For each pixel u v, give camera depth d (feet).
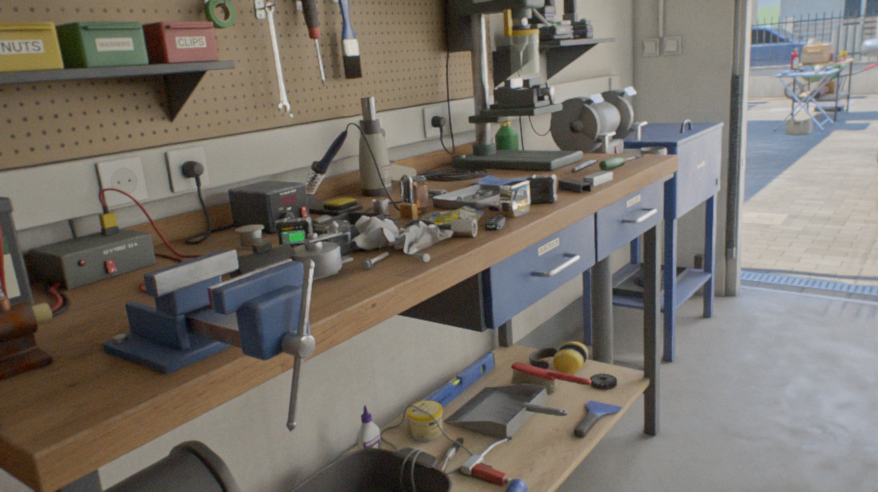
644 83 10.855
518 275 4.395
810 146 24.426
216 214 4.941
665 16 10.412
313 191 5.667
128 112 4.311
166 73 4.146
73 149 4.067
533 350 7.984
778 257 12.677
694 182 8.768
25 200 3.822
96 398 2.411
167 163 4.472
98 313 3.311
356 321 3.153
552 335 9.516
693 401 7.871
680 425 7.402
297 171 5.560
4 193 3.736
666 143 8.148
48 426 2.239
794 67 29.767
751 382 8.200
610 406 6.581
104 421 2.244
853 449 6.758
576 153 6.586
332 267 3.504
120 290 3.653
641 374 7.201
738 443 6.997
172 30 3.917
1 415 2.343
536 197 4.898
